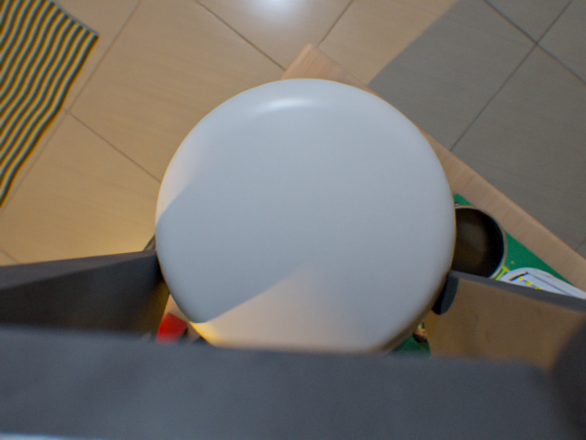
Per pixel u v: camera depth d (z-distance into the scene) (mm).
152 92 1182
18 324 54
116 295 86
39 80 1184
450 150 1173
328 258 100
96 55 1175
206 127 104
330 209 99
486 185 297
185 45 1162
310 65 290
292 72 291
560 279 301
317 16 1138
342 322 104
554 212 1183
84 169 1219
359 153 99
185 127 1191
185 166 104
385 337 107
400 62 1146
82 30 1157
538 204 1181
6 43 1174
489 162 1171
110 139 1204
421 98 1156
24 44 1172
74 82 1187
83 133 1205
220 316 107
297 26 1144
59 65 1173
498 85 1144
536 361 71
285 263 100
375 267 101
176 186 104
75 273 68
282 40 1150
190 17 1151
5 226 1251
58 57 1172
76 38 1160
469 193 297
